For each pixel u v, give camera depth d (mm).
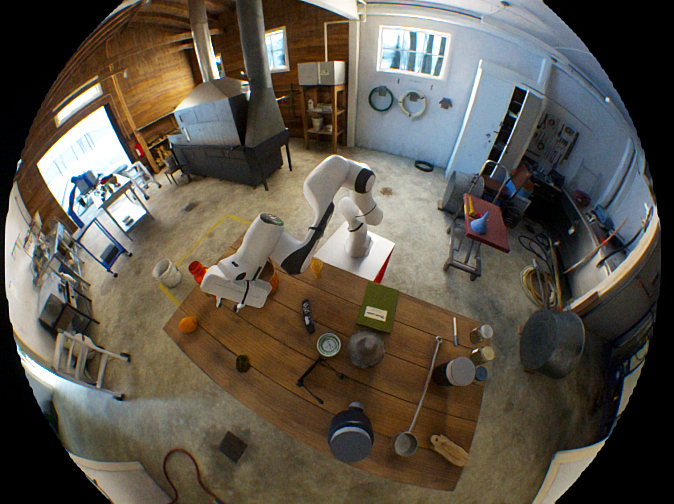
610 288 797
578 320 867
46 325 721
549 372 925
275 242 488
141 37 1603
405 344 733
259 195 2846
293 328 787
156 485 586
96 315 1535
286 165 3436
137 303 1705
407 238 2242
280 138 2658
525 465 648
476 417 519
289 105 3612
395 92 2765
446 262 1895
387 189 2875
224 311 829
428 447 481
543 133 1865
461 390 596
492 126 2082
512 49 1246
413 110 2876
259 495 778
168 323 774
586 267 1299
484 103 1911
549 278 1713
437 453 455
